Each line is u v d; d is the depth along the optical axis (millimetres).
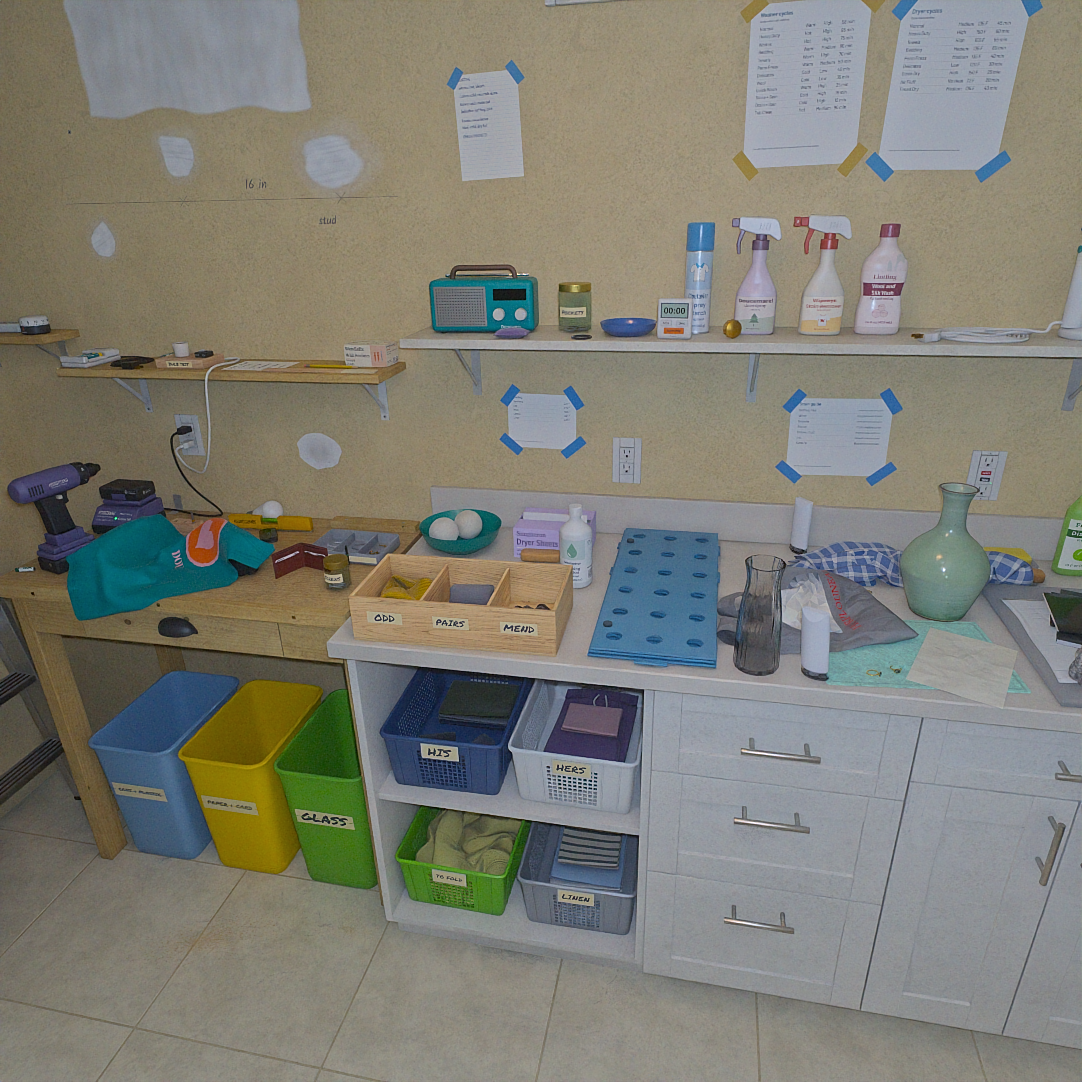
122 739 2152
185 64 1712
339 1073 1626
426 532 1885
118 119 1794
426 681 1927
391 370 1805
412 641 1464
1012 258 1532
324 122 1701
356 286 1836
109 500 2047
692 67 1515
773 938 1599
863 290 1524
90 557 1723
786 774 1418
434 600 1527
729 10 1465
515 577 1585
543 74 1574
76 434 2180
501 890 1790
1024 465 1684
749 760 1423
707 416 1786
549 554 1750
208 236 1863
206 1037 1702
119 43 1724
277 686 2272
